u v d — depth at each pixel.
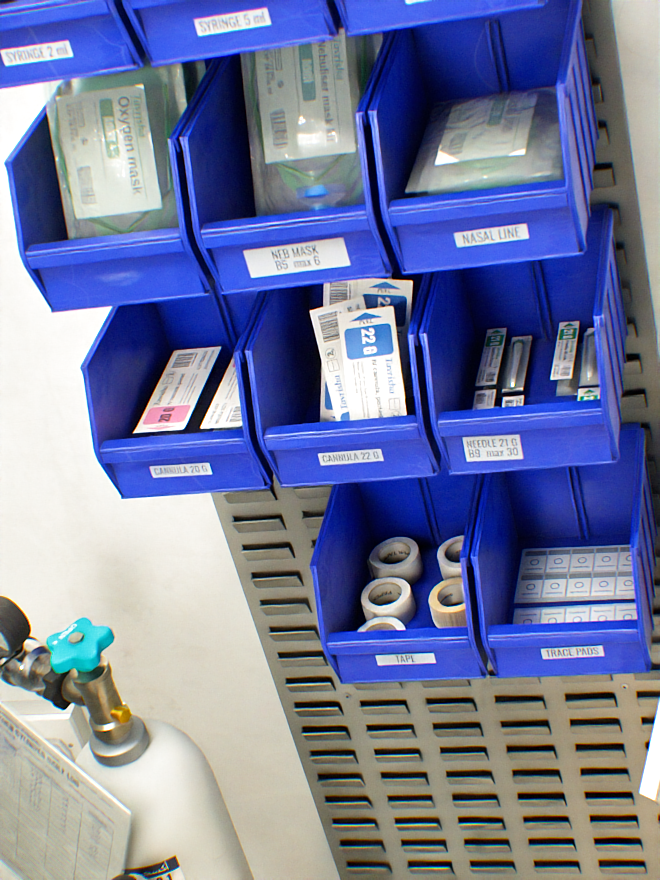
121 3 1.143
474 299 1.444
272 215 1.215
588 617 1.484
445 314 1.348
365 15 1.108
